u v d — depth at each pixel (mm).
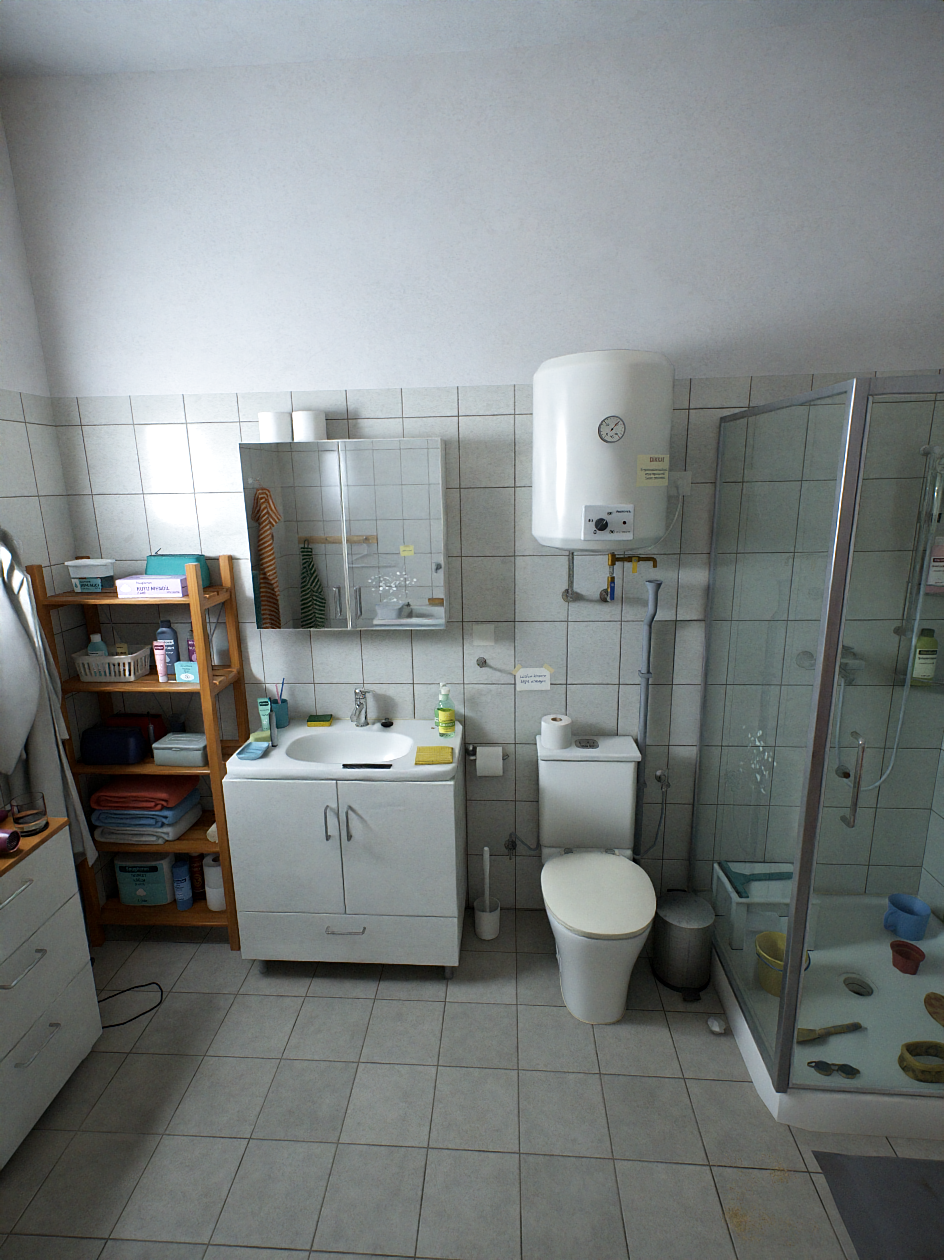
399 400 2287
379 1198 1653
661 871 2644
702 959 2252
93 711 2605
